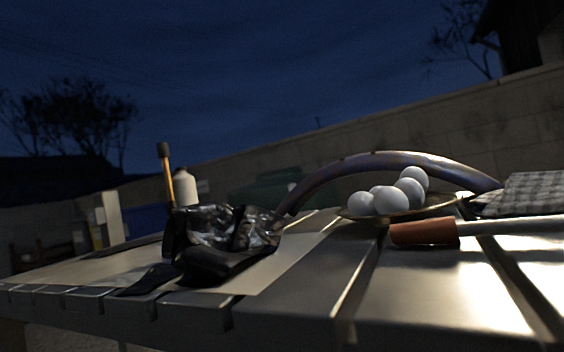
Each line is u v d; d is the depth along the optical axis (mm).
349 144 2371
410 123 2121
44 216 4518
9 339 541
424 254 242
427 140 2070
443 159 453
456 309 151
